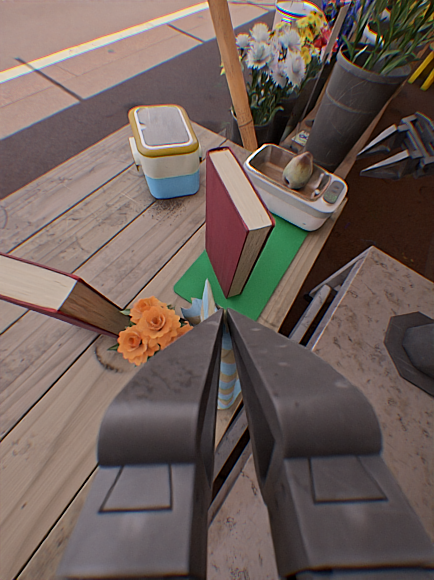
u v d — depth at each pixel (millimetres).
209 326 82
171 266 440
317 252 490
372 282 562
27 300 168
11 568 249
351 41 1222
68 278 179
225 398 256
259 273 447
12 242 430
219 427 327
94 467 295
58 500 277
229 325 104
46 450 297
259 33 613
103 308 230
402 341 489
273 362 52
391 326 503
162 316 205
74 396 327
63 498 278
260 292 429
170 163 430
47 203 479
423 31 748
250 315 406
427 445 411
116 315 263
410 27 404
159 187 476
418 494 377
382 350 485
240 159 609
